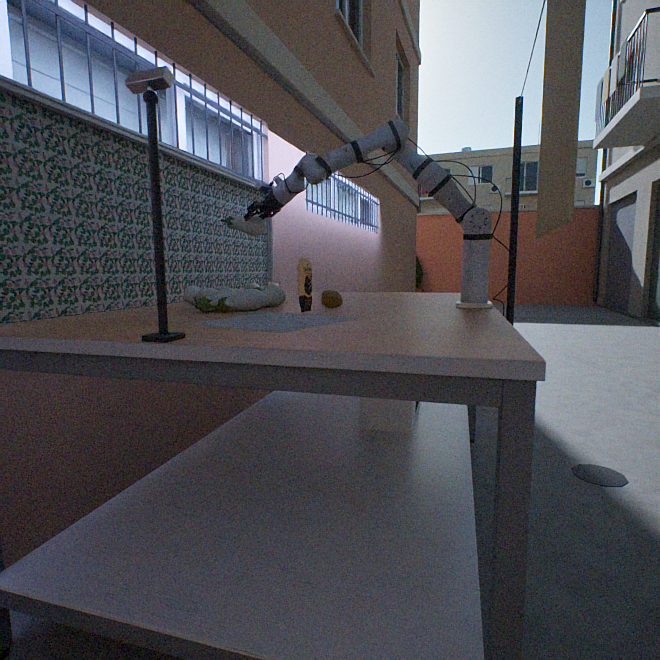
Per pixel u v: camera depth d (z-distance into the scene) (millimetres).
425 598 1016
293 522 1327
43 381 1511
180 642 926
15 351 956
